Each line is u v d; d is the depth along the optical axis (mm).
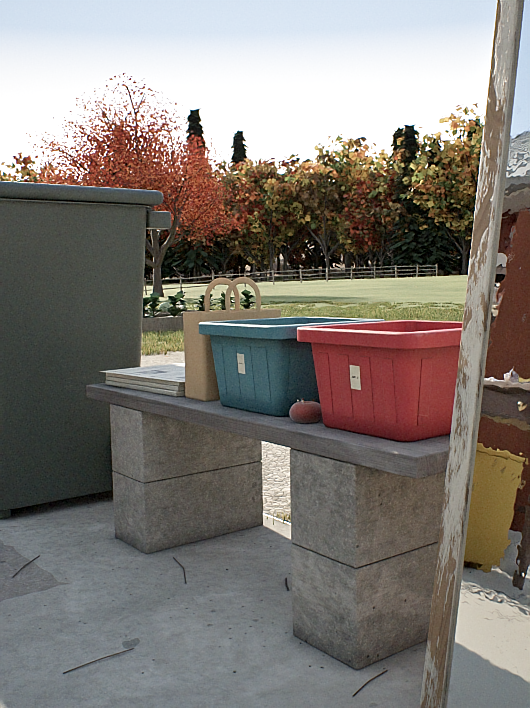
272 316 2036
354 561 1411
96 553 2087
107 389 2192
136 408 2052
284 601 1747
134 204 2532
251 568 1954
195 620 1657
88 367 2497
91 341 2494
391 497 1456
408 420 1374
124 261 2535
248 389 1738
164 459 2089
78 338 2466
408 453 1298
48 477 2454
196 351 1939
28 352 2372
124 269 2538
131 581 1883
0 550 2131
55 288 2403
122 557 2052
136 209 2541
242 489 2252
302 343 1679
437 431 1421
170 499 2107
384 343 1353
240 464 2245
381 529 1445
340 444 1416
